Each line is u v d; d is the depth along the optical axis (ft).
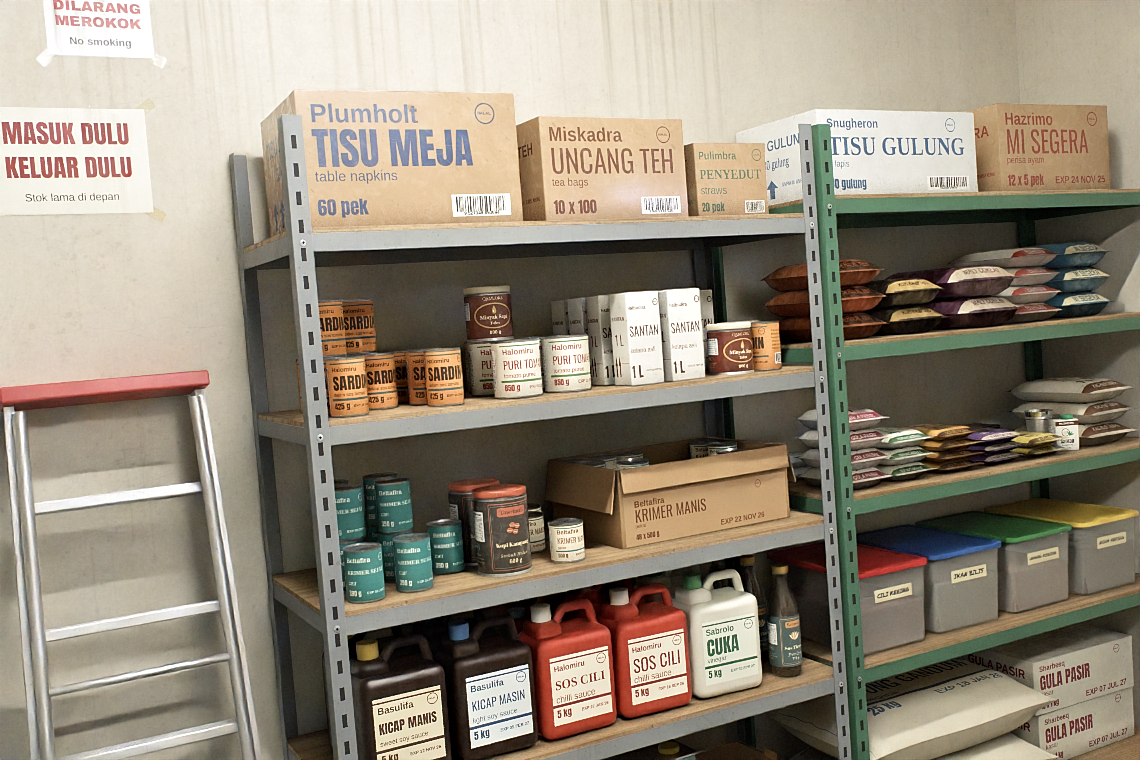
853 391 10.664
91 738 7.570
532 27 9.044
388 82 8.487
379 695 7.052
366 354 7.414
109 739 7.623
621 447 9.478
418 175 7.197
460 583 7.354
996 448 9.686
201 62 7.851
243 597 8.029
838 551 8.728
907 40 10.932
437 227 7.083
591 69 9.301
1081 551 10.221
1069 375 11.456
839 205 8.608
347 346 7.715
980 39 11.395
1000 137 9.812
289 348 8.161
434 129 7.239
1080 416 10.389
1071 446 10.239
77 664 7.524
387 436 6.943
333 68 8.288
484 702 7.395
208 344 7.895
